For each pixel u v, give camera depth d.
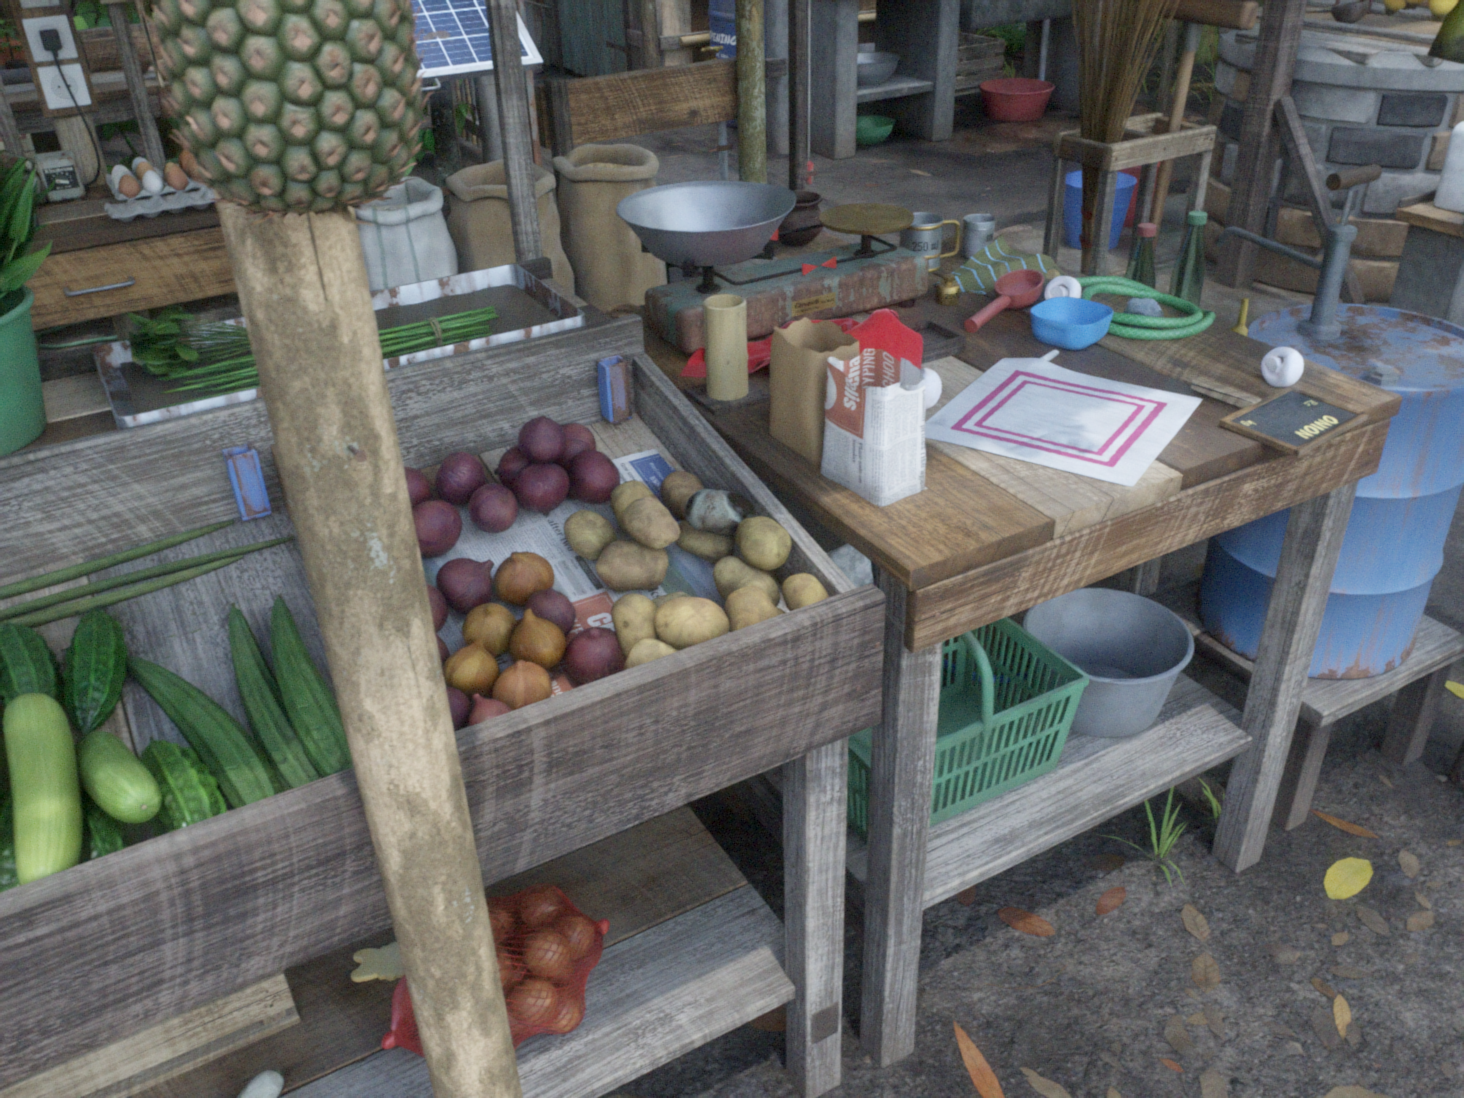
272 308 0.750
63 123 2.716
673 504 1.458
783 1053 1.724
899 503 1.369
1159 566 2.637
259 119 0.581
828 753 1.360
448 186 2.973
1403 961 1.822
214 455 1.384
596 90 3.356
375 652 0.882
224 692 1.232
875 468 1.344
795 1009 1.597
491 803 1.107
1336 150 3.914
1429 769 2.164
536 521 1.457
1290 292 4.179
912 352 1.676
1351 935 1.868
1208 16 2.187
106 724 1.192
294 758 1.121
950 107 6.075
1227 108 4.234
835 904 1.492
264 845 1.006
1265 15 3.832
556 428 1.417
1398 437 1.756
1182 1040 1.719
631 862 1.769
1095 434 1.494
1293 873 1.977
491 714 1.171
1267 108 3.917
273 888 1.030
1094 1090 1.660
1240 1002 1.772
